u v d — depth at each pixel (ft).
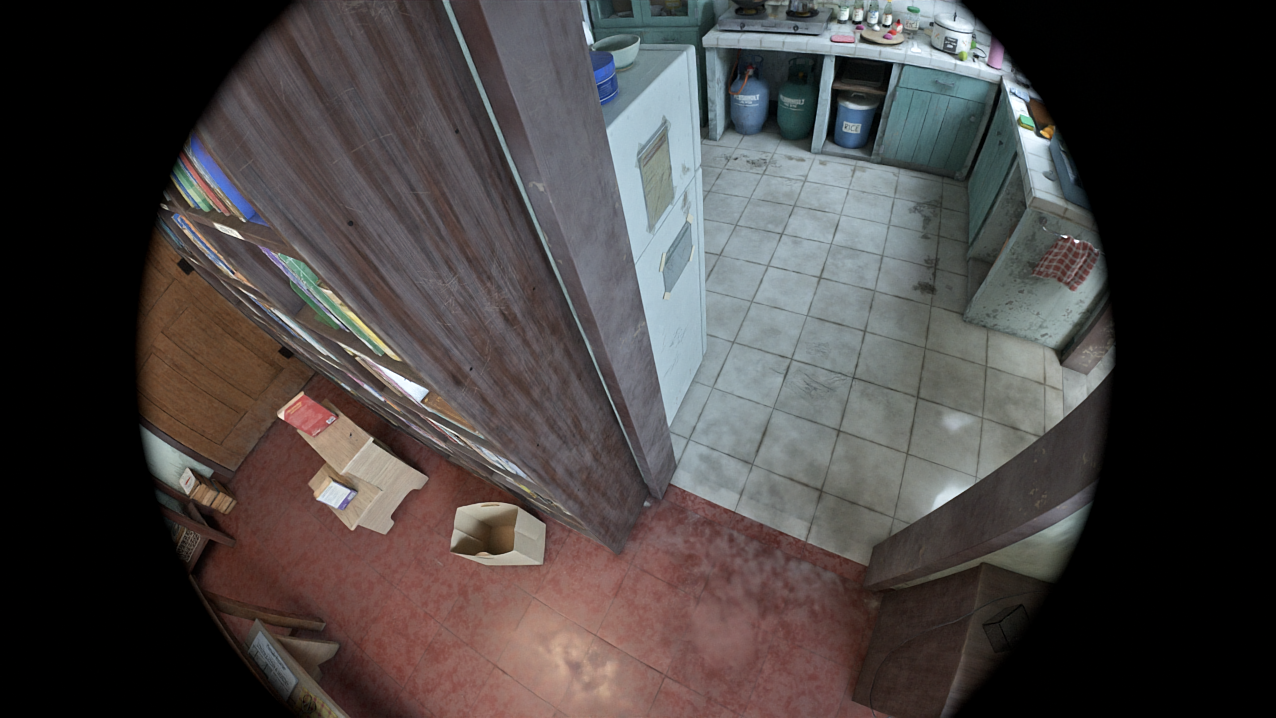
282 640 4.532
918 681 3.002
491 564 5.766
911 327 6.821
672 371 5.691
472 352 2.061
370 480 5.774
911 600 3.926
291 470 7.353
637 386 3.695
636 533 5.780
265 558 6.405
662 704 4.577
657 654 4.900
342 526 6.547
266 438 7.904
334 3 1.026
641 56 3.360
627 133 2.918
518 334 2.336
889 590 4.588
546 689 4.852
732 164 10.229
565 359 2.864
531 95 1.611
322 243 1.280
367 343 2.111
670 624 5.070
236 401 7.283
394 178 1.431
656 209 3.700
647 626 5.101
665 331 4.931
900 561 3.999
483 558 5.073
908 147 8.659
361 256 1.417
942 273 7.325
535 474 2.978
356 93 1.209
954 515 3.182
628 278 2.886
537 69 1.589
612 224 2.479
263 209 1.090
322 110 1.139
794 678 4.490
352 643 5.458
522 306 2.293
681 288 4.970
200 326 6.383
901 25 7.649
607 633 5.127
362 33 1.146
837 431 6.082
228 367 7.013
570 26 1.657
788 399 6.506
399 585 5.867
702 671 4.712
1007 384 5.938
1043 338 6.060
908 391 6.211
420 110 1.426
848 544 5.210
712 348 7.282
